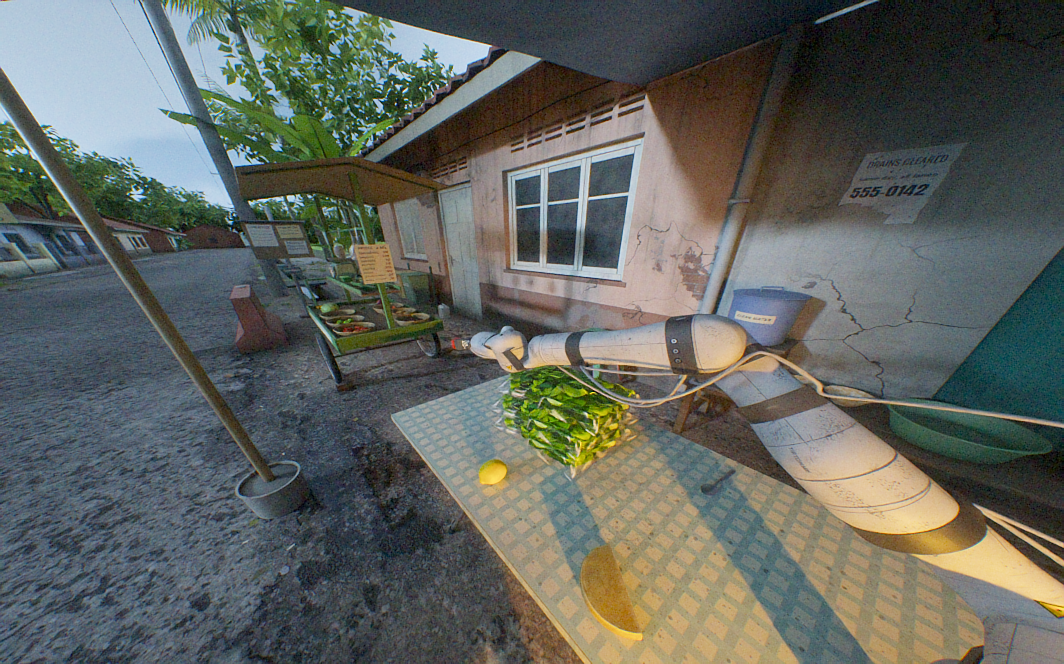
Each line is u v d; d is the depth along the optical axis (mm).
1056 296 1038
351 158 1527
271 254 4043
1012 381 1162
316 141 5517
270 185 1888
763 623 449
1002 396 1188
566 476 716
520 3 852
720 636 435
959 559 252
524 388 824
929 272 1178
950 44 992
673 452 802
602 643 430
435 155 3498
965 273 1118
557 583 505
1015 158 976
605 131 1935
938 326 1206
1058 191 943
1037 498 895
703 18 993
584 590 474
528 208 2789
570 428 727
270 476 1273
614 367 2550
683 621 452
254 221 3818
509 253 3178
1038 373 1110
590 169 2184
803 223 1396
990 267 1076
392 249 5667
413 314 2444
